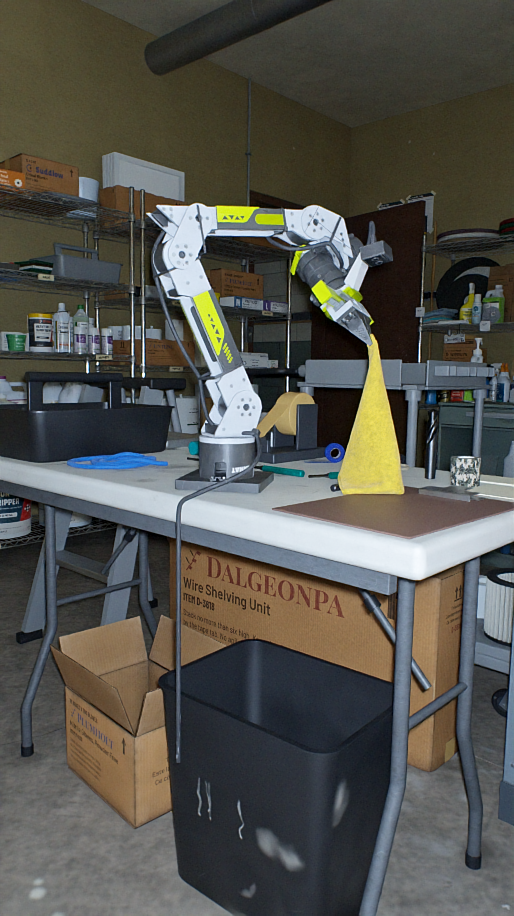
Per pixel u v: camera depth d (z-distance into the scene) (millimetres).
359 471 1133
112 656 1673
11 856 1314
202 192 4411
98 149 3826
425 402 4725
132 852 1330
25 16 3449
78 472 1302
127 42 3897
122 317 4050
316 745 1329
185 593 2160
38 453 1416
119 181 3745
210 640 1592
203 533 1074
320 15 3779
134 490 1143
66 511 2382
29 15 3463
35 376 1515
